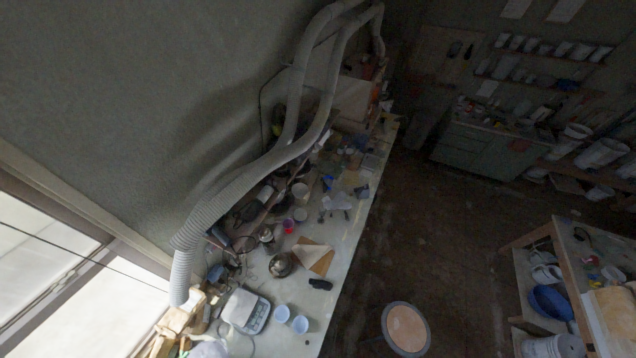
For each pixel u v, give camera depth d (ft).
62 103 1.633
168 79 2.276
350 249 5.146
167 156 2.585
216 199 2.866
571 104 9.000
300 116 5.245
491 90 9.851
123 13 1.766
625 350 3.968
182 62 2.347
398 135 13.215
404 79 10.768
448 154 10.691
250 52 3.224
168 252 3.156
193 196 3.210
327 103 4.470
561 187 10.278
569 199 10.193
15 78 1.403
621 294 4.098
